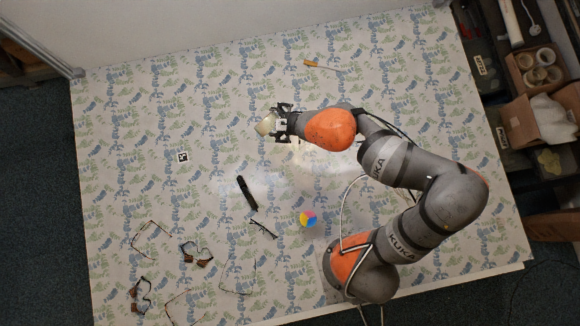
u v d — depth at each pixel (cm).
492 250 158.0
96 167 165.2
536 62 206.0
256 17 163.3
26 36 141.3
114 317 152.6
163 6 143.6
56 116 246.1
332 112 104.4
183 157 166.0
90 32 149.3
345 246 115.2
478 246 158.3
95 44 157.5
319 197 162.5
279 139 127.5
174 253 157.7
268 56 175.8
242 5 153.2
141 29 154.3
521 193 215.6
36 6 129.7
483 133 168.3
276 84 173.0
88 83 173.1
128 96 171.8
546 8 214.1
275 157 166.1
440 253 157.7
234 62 175.2
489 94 238.4
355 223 160.2
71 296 223.5
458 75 173.9
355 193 162.8
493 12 215.8
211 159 165.9
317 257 155.7
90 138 167.8
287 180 164.0
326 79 173.5
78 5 133.5
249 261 157.1
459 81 173.3
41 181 237.4
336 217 160.7
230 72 174.2
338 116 102.9
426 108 170.7
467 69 174.5
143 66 174.8
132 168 165.1
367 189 163.2
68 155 240.8
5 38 218.0
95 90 172.4
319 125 104.4
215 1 147.3
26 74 237.2
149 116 169.9
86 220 160.5
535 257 228.0
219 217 160.7
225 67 174.7
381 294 112.1
